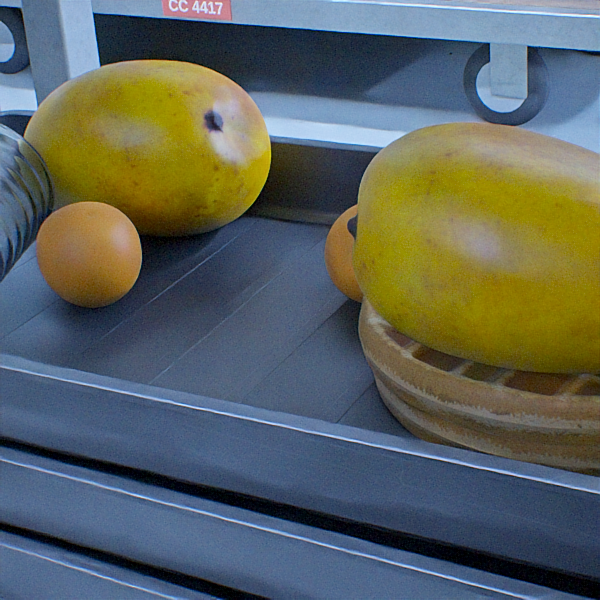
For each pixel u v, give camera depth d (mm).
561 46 1776
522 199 464
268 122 2052
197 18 2041
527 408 488
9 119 829
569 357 472
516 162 475
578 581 524
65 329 650
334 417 558
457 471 450
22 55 2347
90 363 617
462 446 519
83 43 921
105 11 2122
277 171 754
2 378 543
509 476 441
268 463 497
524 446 503
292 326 636
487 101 1942
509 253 460
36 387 536
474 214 465
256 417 482
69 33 907
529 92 1906
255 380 591
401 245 480
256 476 503
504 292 462
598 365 477
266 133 709
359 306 650
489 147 484
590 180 472
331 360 603
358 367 596
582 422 484
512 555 464
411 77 2206
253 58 2373
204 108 678
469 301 469
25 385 539
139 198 685
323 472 486
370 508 484
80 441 540
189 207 686
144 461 528
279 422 478
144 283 691
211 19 2030
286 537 496
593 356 471
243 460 502
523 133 499
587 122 1950
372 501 482
